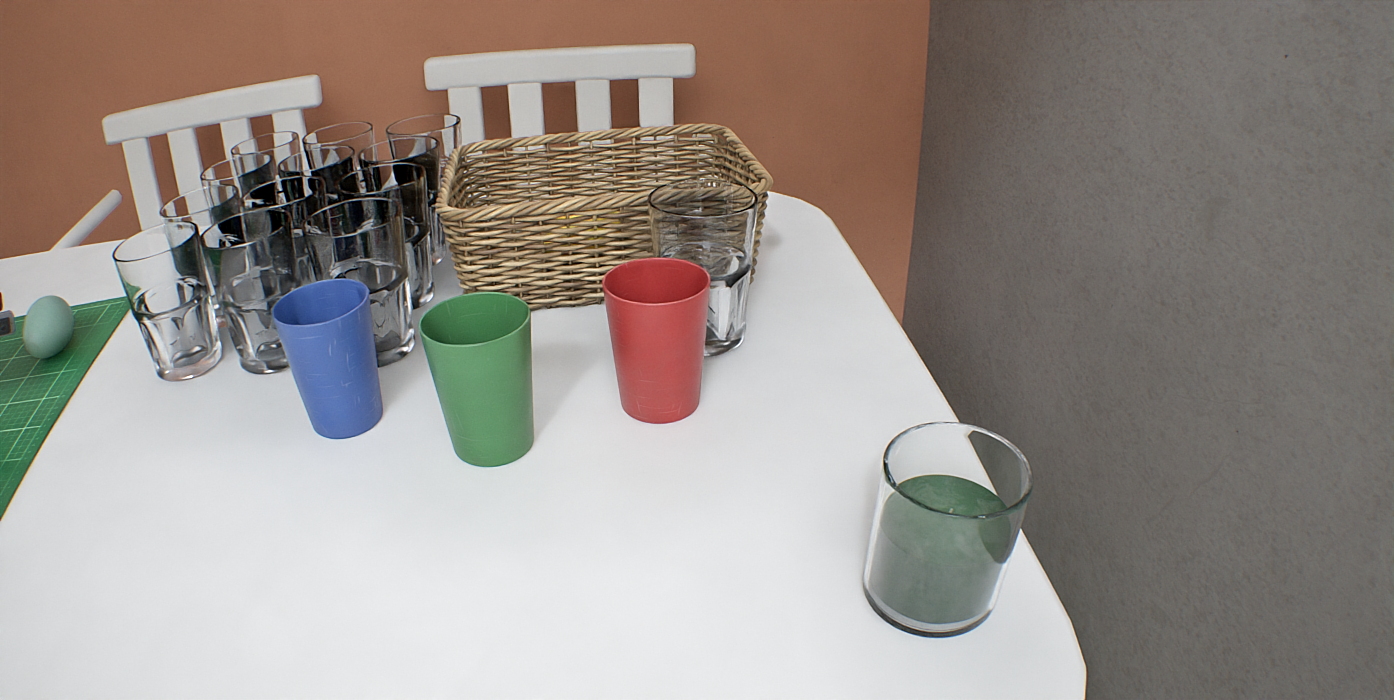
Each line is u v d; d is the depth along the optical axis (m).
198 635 0.416
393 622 0.438
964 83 1.459
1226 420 0.789
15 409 0.610
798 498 0.530
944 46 1.530
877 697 0.392
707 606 0.452
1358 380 0.573
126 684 0.376
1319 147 0.600
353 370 0.564
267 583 0.458
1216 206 0.784
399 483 0.545
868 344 0.695
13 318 0.602
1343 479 0.592
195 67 1.495
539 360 0.682
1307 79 0.599
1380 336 0.541
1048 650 0.407
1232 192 0.751
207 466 0.556
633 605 0.453
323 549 0.487
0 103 1.440
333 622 0.435
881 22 1.593
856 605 0.448
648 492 0.538
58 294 0.835
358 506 0.524
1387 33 0.473
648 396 0.588
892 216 1.816
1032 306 1.277
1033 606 0.437
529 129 1.449
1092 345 1.093
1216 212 0.785
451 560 0.483
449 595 0.458
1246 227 0.734
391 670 0.408
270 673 0.398
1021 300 1.316
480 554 0.488
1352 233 0.569
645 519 0.516
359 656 0.415
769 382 0.648
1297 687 0.626
